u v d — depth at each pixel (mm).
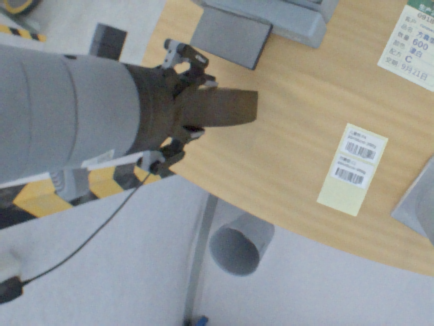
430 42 395
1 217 189
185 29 398
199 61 235
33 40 1095
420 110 391
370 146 387
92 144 99
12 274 184
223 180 386
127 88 127
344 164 386
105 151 111
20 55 60
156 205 660
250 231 924
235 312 1115
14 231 211
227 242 1003
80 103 89
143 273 625
